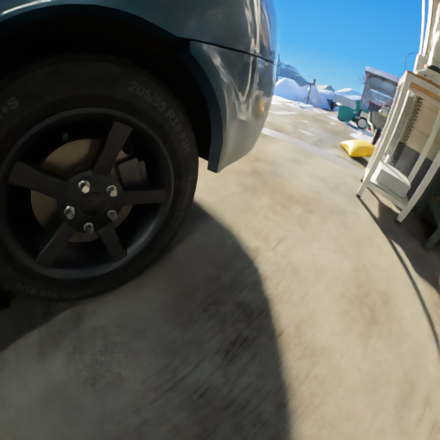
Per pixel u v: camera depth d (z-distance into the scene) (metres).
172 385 0.334
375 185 0.884
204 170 1.095
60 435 0.147
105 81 0.209
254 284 0.566
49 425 0.155
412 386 0.216
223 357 0.398
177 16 0.180
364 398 0.254
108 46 0.307
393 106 0.723
